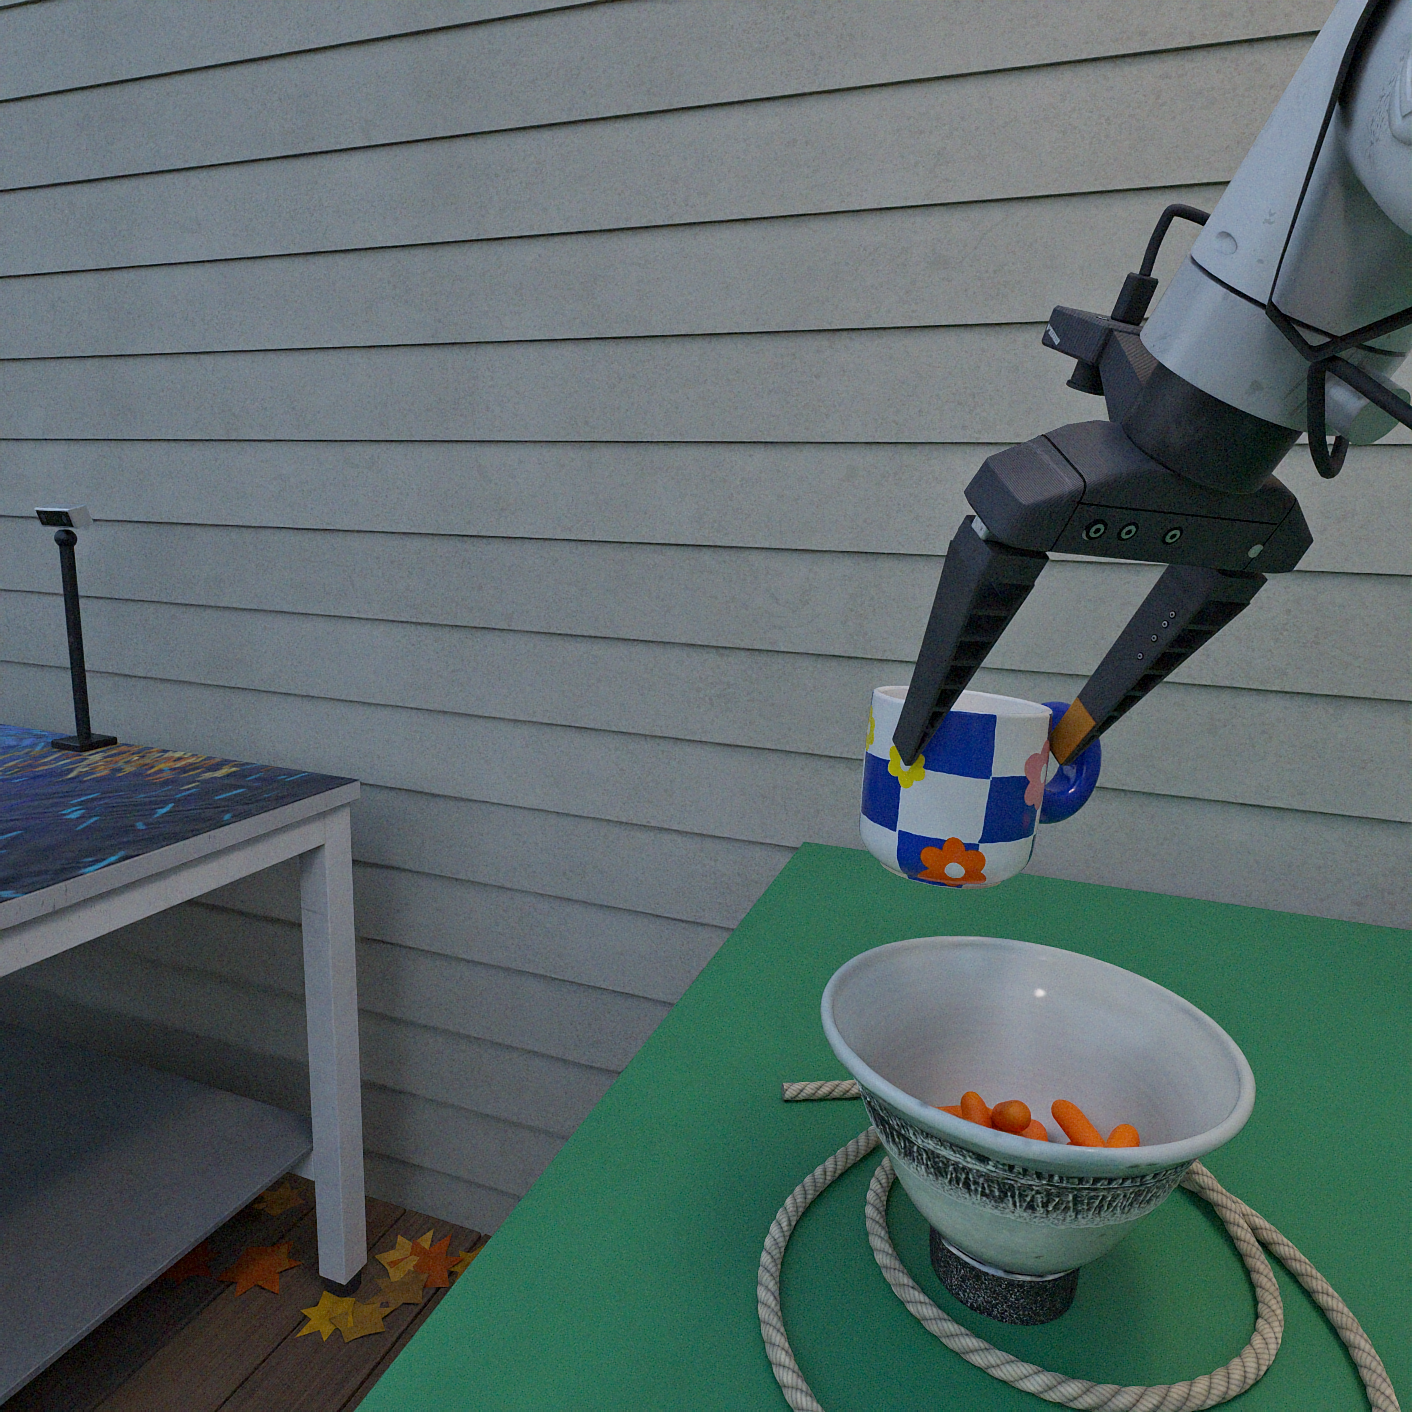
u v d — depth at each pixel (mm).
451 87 1200
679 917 1286
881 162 1043
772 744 1198
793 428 1123
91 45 1380
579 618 1263
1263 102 918
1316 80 262
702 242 1127
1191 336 299
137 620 1542
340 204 1283
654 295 1155
